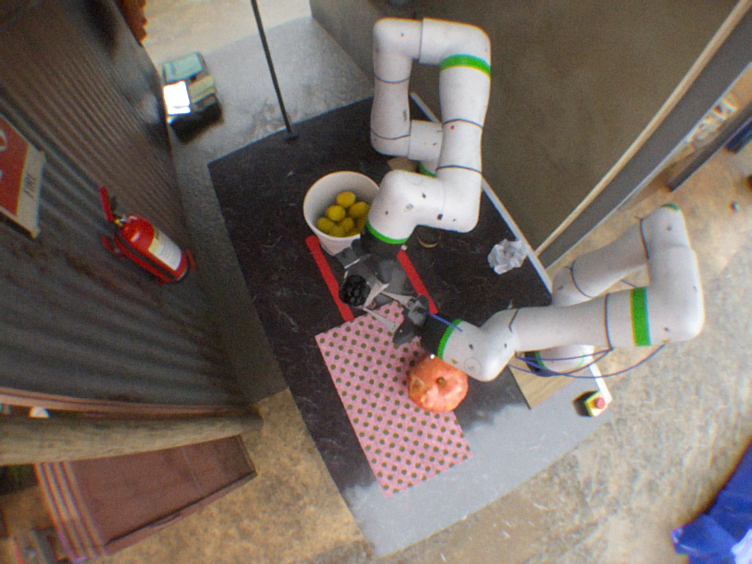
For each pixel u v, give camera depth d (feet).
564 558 4.710
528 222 5.062
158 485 2.826
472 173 2.366
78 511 1.703
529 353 3.498
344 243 3.444
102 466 2.201
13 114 1.814
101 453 1.852
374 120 3.368
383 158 4.440
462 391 3.257
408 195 2.231
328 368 3.630
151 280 4.179
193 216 7.018
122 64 5.290
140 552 4.783
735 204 6.845
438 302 3.837
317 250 4.055
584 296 2.867
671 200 7.028
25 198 1.937
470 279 3.910
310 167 4.422
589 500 5.074
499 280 3.899
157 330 3.796
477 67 2.271
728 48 1.282
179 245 5.953
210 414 5.767
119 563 4.630
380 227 2.435
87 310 2.551
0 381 1.250
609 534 4.767
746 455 4.610
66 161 2.784
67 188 2.692
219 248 6.761
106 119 4.125
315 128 4.635
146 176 5.368
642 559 4.409
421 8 4.412
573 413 3.395
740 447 4.888
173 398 3.490
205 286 6.506
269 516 5.191
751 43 1.072
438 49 2.345
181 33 9.651
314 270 3.981
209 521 5.121
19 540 3.514
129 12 4.423
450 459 3.304
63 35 2.805
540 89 3.459
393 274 3.947
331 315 3.818
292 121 7.746
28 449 1.165
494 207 4.193
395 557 4.969
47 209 2.264
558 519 5.018
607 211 3.760
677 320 1.601
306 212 3.444
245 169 4.451
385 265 2.777
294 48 8.736
